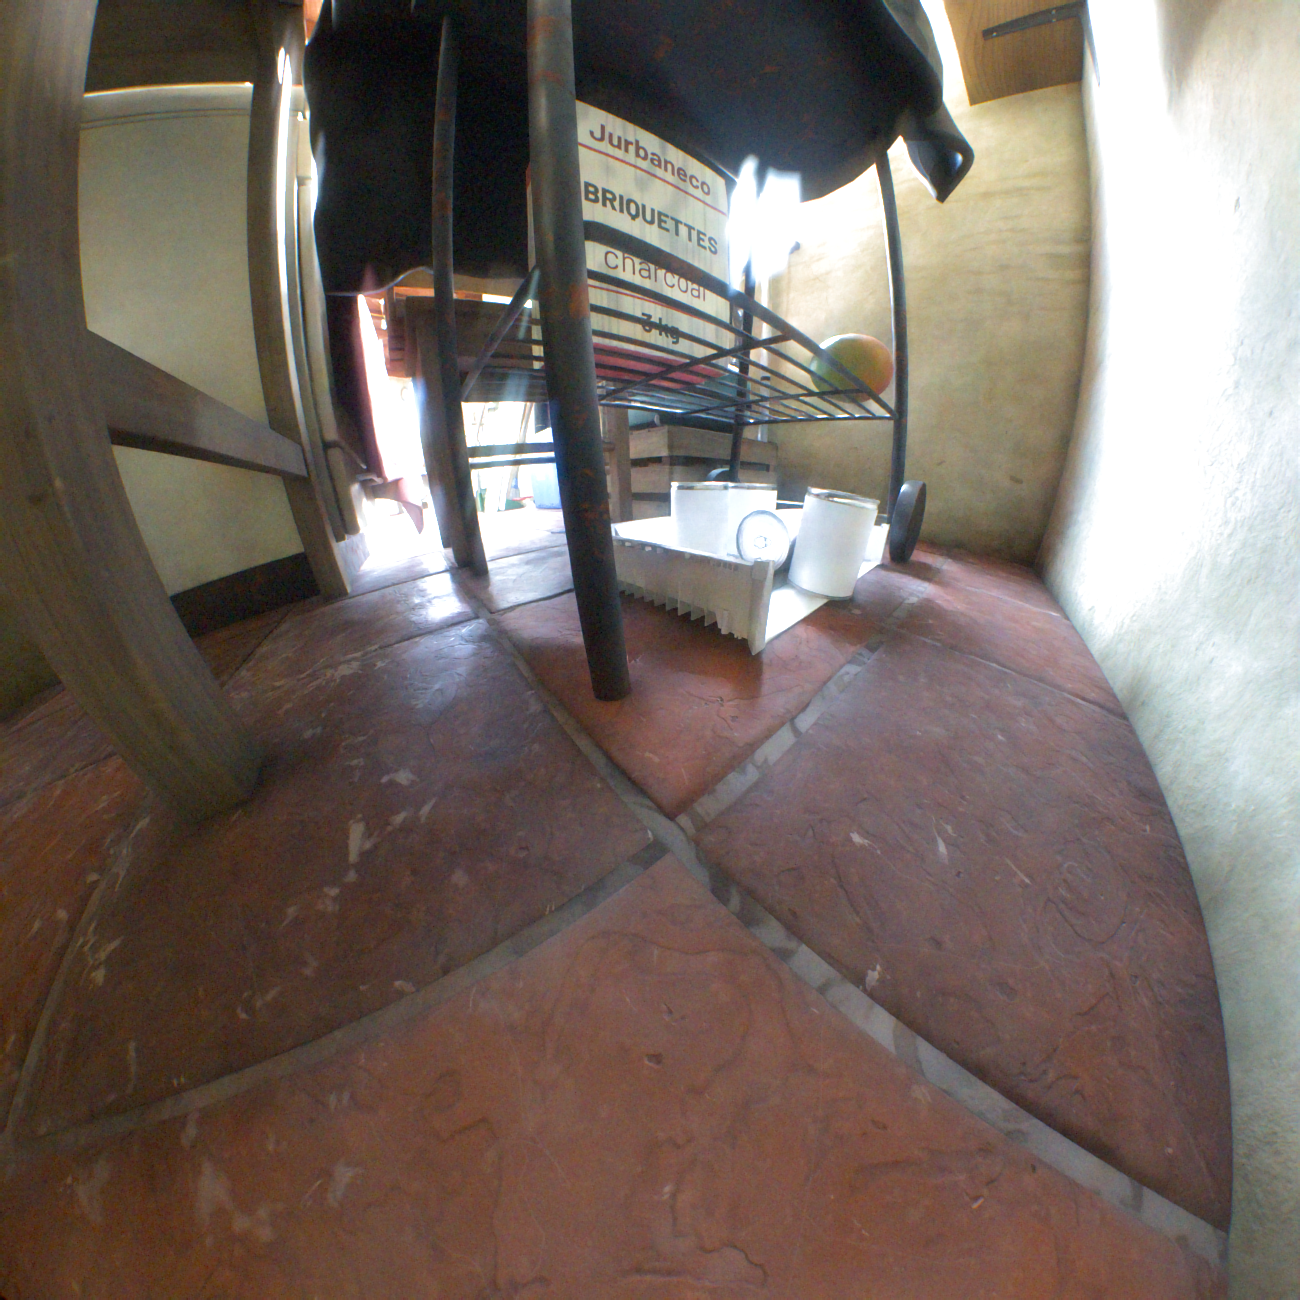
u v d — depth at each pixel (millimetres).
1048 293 306
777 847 107
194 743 81
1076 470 363
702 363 277
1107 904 54
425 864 98
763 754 152
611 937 82
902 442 434
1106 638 193
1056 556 415
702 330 293
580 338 110
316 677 212
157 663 68
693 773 141
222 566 315
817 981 68
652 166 170
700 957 76
